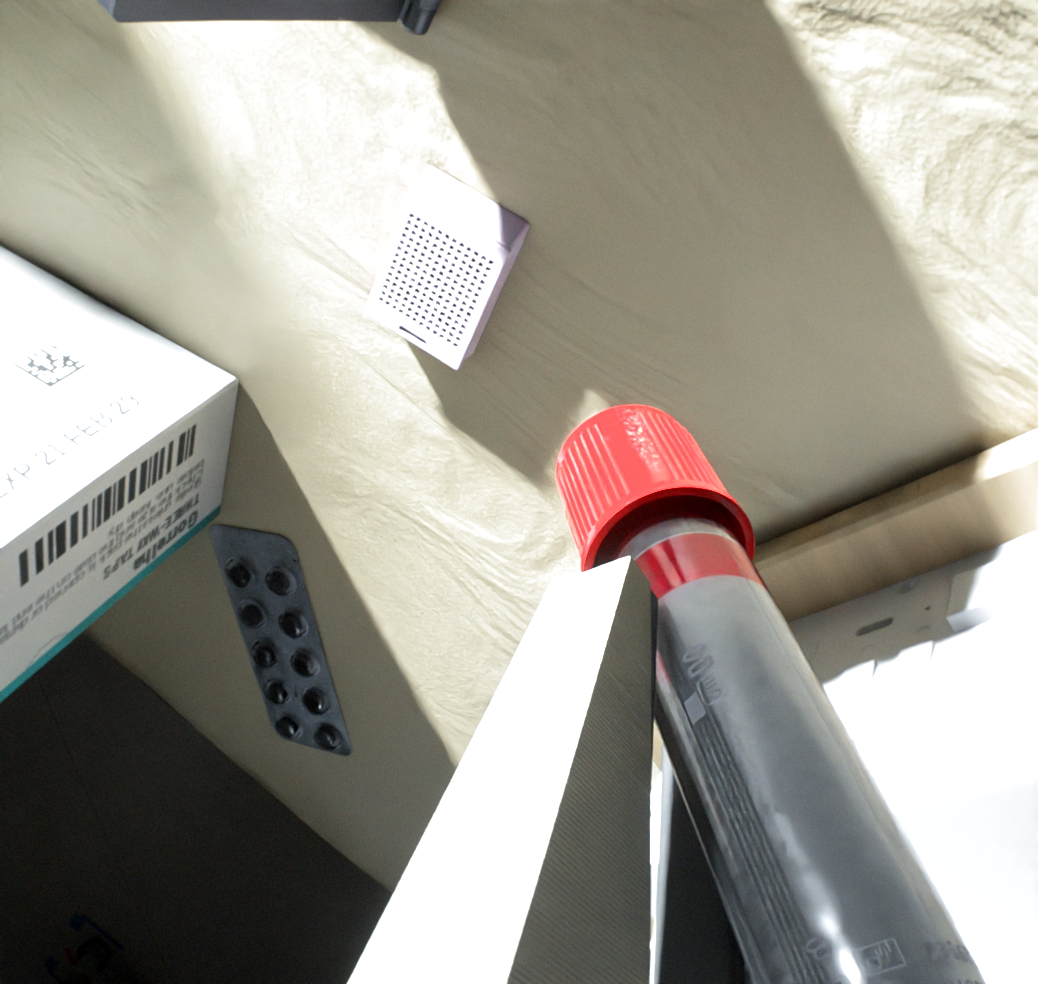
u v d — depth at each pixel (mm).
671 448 102
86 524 260
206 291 291
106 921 2869
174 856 2422
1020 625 187
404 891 58
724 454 248
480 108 229
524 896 52
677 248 227
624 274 236
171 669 395
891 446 229
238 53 247
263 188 265
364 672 346
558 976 51
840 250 212
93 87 270
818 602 243
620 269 235
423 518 299
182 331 302
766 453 243
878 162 199
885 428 228
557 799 59
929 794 164
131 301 305
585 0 207
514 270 247
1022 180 189
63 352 286
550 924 53
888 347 218
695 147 213
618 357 247
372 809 385
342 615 336
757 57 198
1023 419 213
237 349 297
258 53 244
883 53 188
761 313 226
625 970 57
